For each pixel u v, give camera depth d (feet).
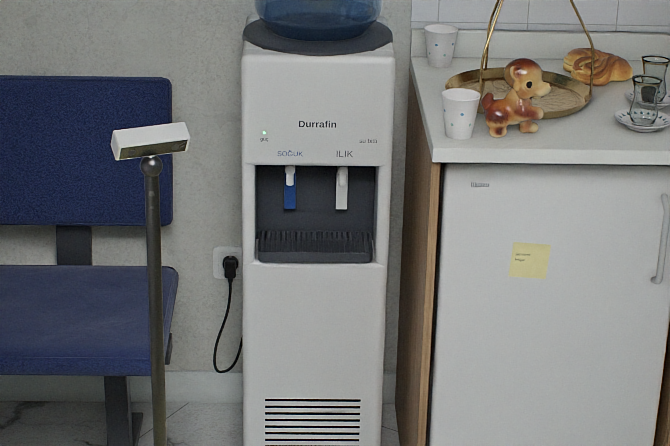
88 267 10.536
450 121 8.804
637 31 10.500
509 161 8.749
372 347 10.178
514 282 9.331
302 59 9.333
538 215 9.147
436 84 9.868
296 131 9.521
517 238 9.207
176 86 10.608
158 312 5.909
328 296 10.010
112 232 11.061
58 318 9.796
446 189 9.065
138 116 10.381
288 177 9.808
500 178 9.040
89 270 10.476
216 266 11.163
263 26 9.794
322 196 10.105
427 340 9.299
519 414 9.728
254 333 10.111
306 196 10.102
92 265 10.617
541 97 8.780
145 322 9.737
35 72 10.538
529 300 9.386
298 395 10.319
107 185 10.501
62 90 10.317
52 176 10.468
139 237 11.083
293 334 10.122
